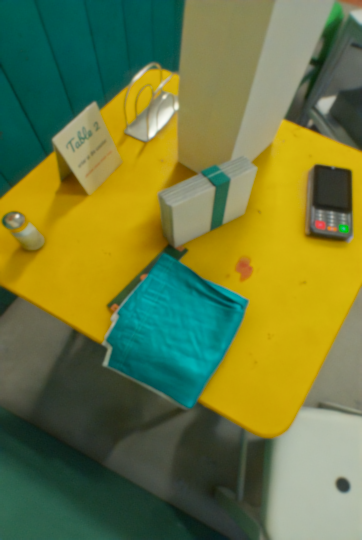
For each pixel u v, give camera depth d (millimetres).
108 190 599
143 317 484
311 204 579
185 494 1024
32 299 514
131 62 1098
